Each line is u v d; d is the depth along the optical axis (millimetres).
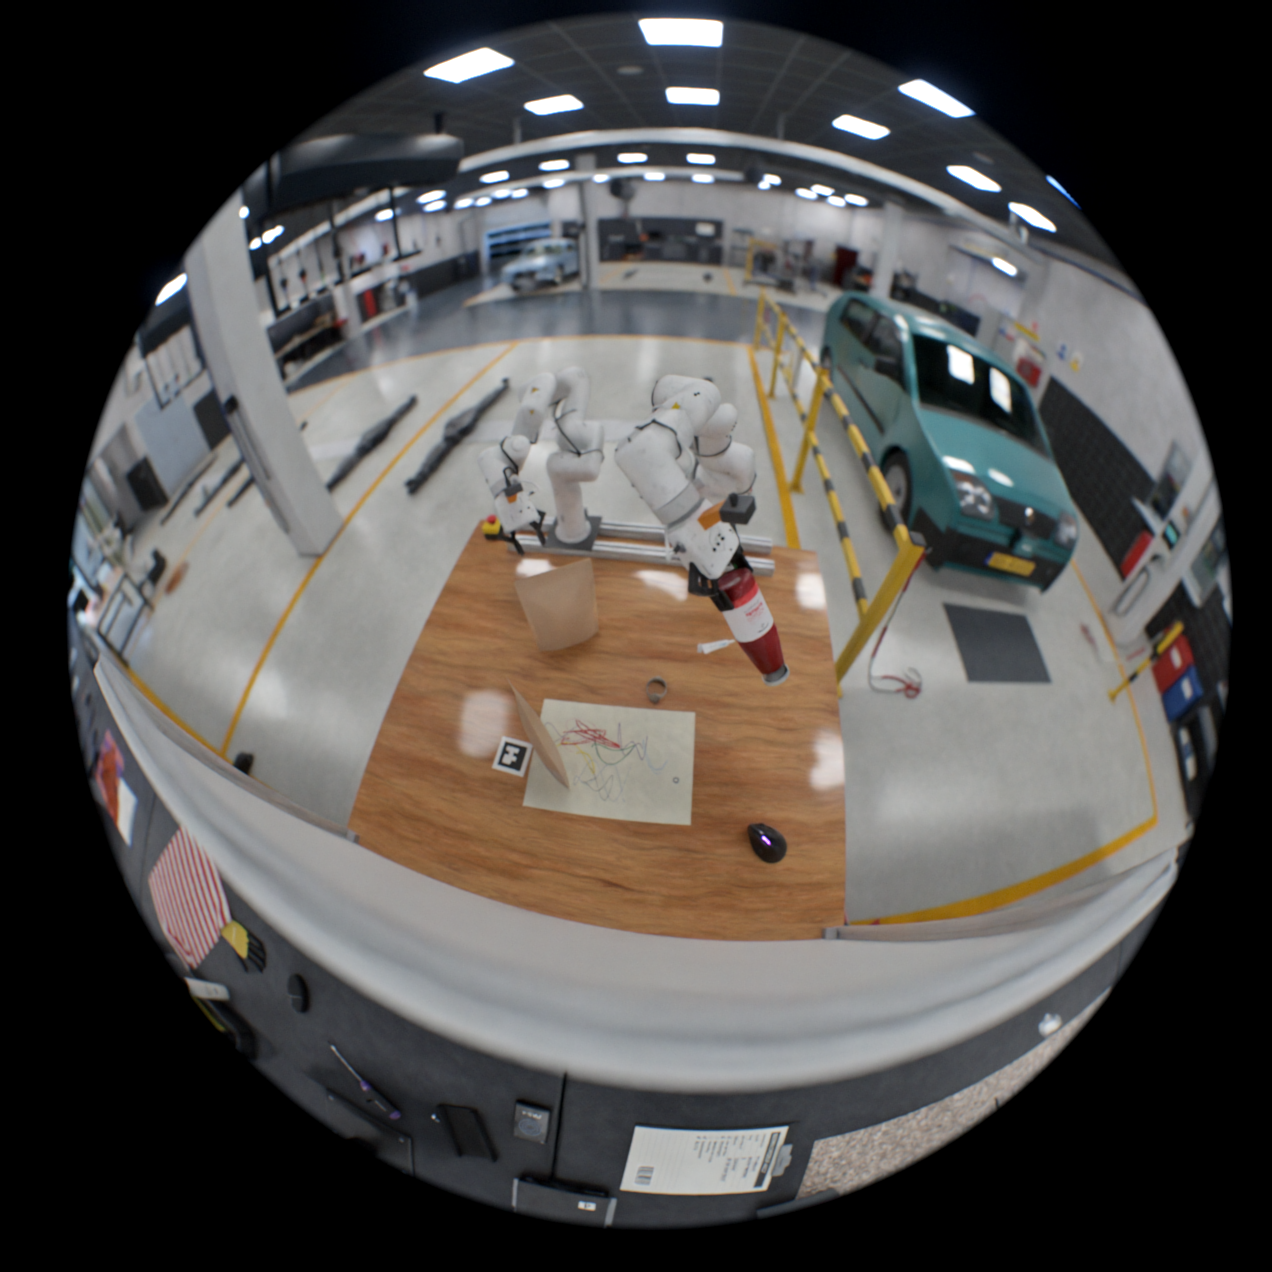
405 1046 419
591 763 1026
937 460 2029
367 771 967
